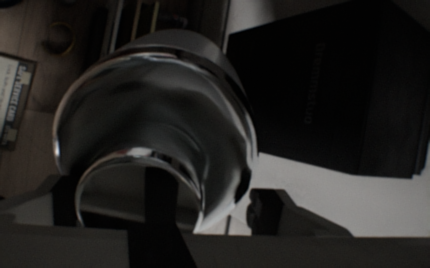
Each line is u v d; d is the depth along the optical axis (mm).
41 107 509
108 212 92
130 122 108
